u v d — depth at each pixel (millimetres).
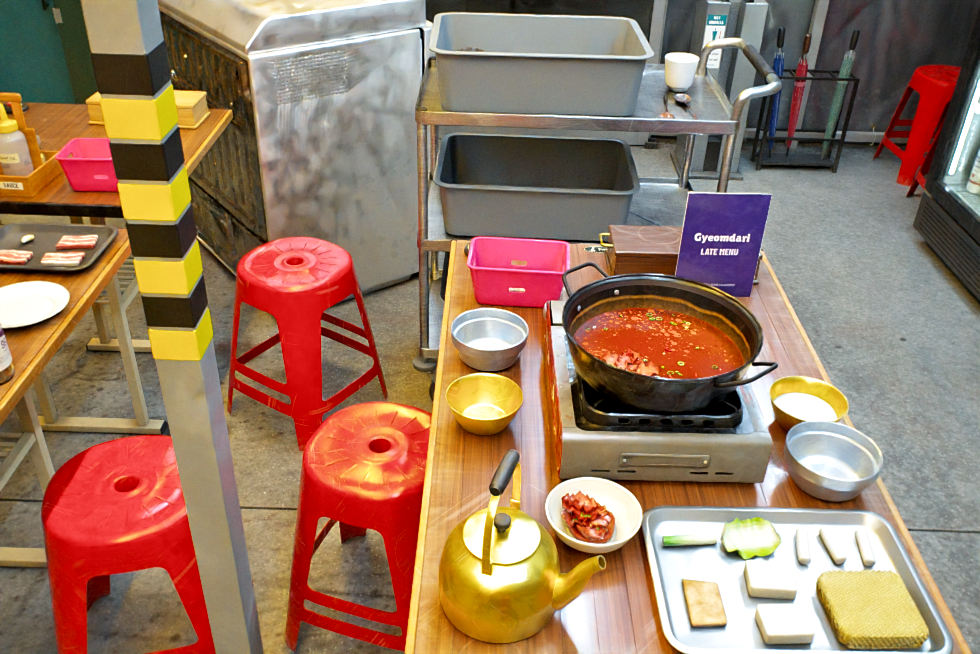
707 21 3741
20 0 3676
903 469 2421
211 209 3129
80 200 1983
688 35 4212
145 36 950
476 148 2535
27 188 1976
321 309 2286
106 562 1532
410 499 1638
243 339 2865
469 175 2572
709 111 2193
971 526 2246
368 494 1627
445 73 2074
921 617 1044
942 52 4237
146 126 996
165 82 1008
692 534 1155
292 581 1815
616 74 2071
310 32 2550
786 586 1079
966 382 2773
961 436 2548
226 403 2584
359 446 1741
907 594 1068
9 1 3679
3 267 1685
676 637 1034
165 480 1645
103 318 2734
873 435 2541
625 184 2373
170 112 1027
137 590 2005
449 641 1025
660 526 1183
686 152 2555
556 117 2072
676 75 2274
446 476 1259
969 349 2932
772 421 1384
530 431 1348
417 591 1085
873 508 1228
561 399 1271
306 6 2575
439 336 2519
